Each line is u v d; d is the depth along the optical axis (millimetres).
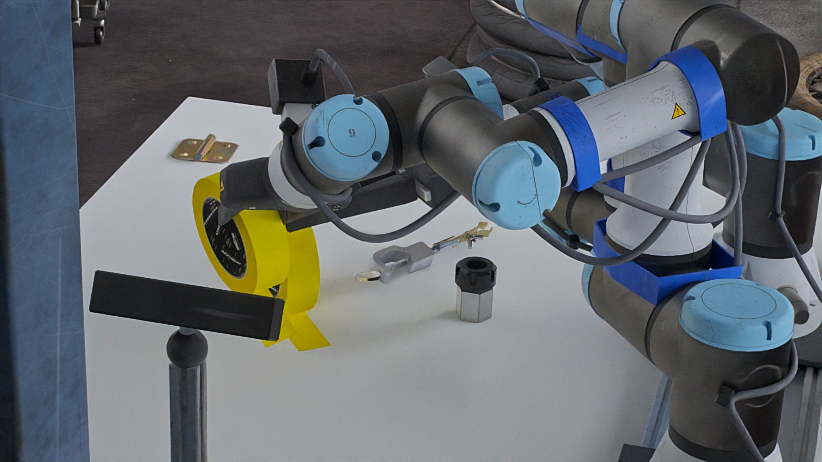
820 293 1873
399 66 4937
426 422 1849
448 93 1515
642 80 1489
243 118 2476
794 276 1947
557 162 1451
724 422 1589
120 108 4640
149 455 1783
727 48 1490
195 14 5220
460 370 1937
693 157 1625
